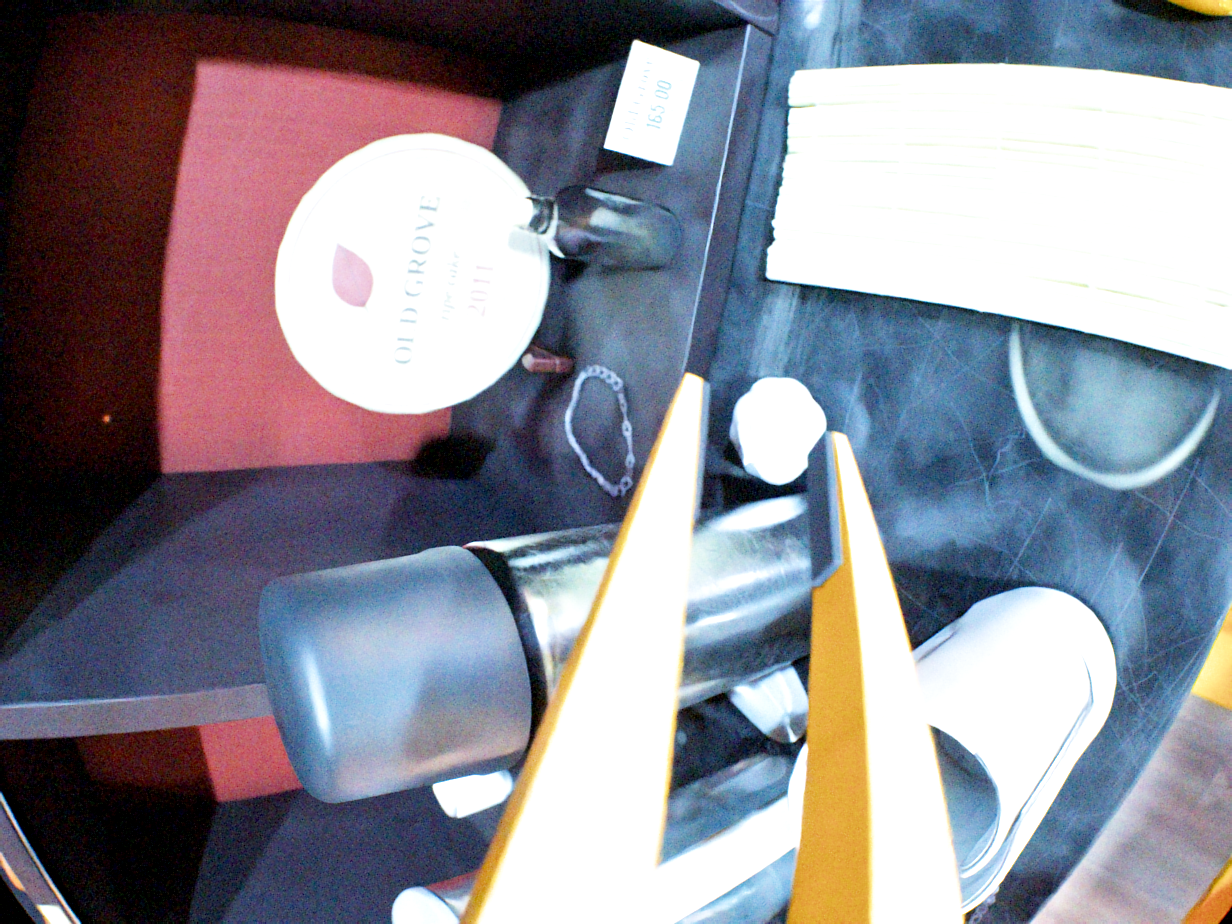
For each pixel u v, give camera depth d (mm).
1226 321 172
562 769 67
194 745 521
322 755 149
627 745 72
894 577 310
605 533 239
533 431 501
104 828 427
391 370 427
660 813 67
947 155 267
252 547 388
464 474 587
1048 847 232
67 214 332
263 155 422
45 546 304
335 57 426
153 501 403
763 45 338
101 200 348
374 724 157
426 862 575
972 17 247
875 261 300
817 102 313
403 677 165
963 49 255
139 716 234
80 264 353
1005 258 250
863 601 101
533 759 77
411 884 541
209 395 458
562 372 456
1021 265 245
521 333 456
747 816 250
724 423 392
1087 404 233
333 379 414
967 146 258
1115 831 750
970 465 278
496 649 182
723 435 393
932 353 291
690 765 422
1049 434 248
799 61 330
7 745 225
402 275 405
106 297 376
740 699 385
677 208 379
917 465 300
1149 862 681
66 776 349
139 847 444
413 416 584
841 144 310
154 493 414
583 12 358
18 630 229
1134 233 200
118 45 307
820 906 73
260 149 419
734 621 240
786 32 334
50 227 326
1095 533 231
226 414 472
